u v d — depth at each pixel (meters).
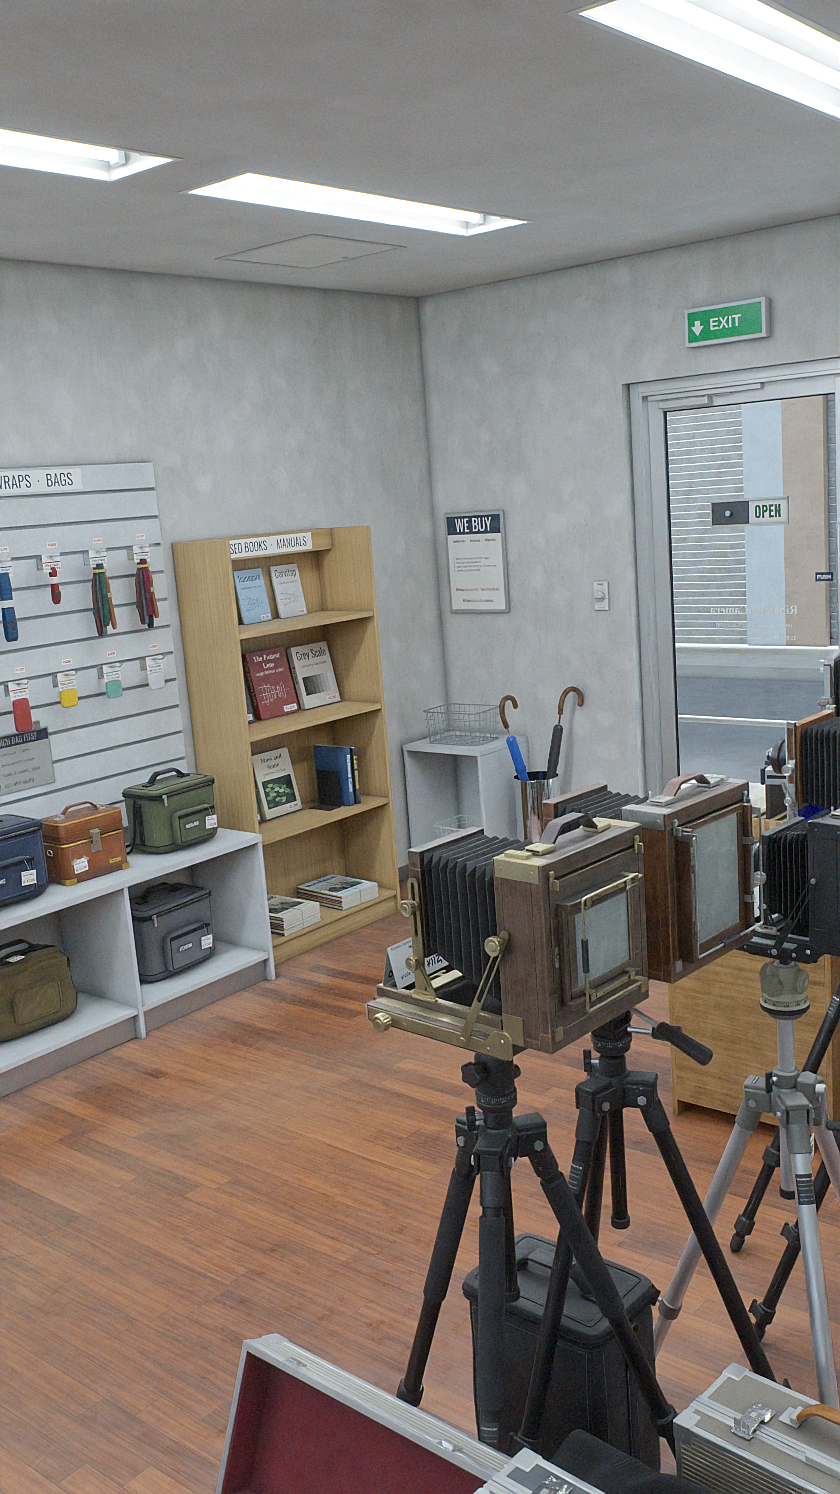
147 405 4.798
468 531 5.954
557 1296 2.092
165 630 4.902
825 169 3.921
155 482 4.850
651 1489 1.788
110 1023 4.372
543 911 1.645
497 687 6.045
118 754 4.776
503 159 3.500
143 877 4.423
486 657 6.051
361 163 3.426
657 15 2.638
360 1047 4.273
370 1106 3.856
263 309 5.195
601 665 5.665
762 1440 1.890
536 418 5.626
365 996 4.703
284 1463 2.012
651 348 5.222
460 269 5.215
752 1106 2.313
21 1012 4.224
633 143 3.436
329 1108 3.863
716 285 5.001
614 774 5.733
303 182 3.570
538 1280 2.241
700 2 2.714
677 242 4.981
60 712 4.575
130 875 4.415
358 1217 3.268
